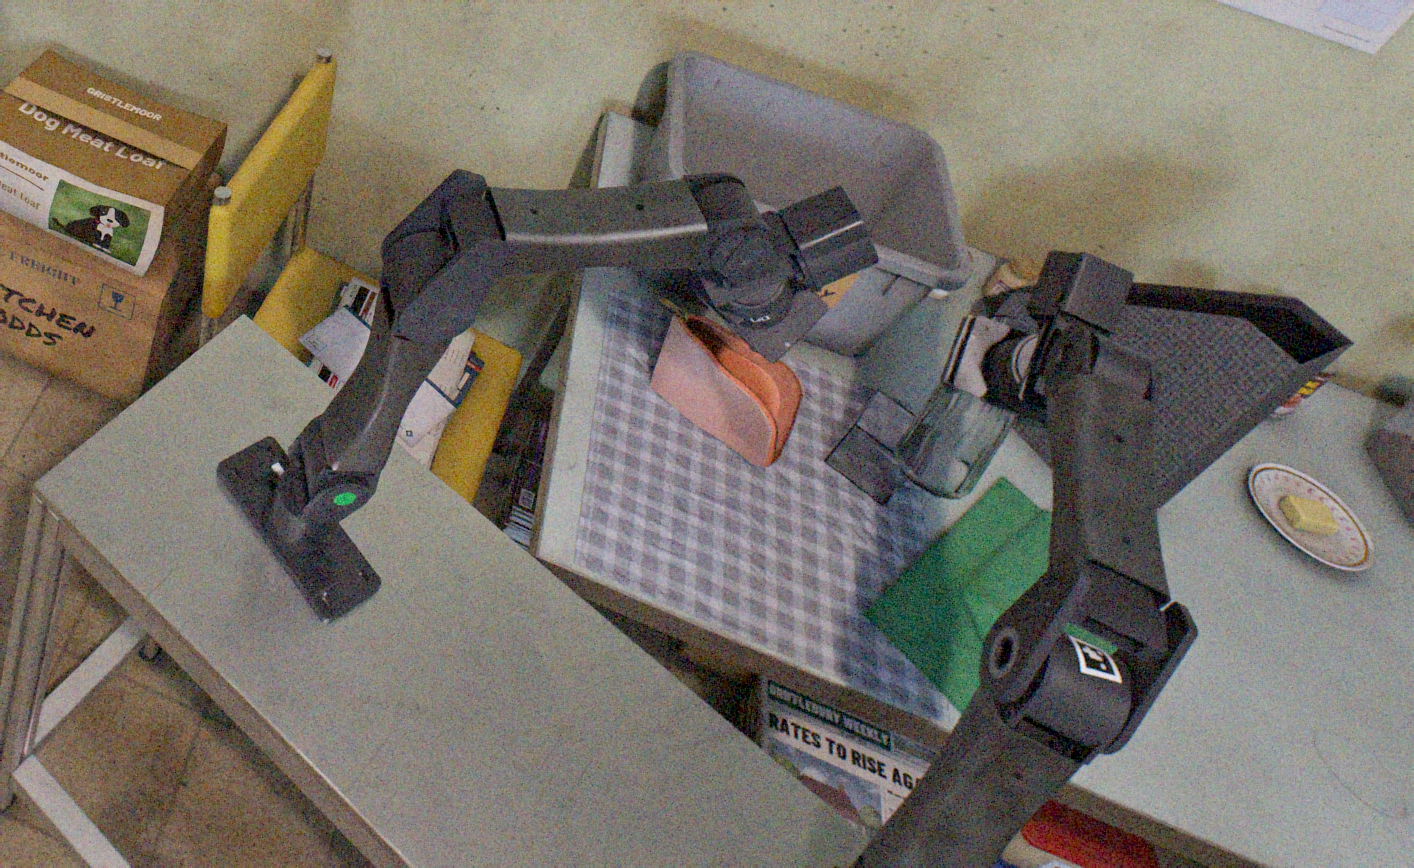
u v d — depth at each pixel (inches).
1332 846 48.56
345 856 67.94
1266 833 48.41
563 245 38.43
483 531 51.02
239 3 82.91
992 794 35.38
